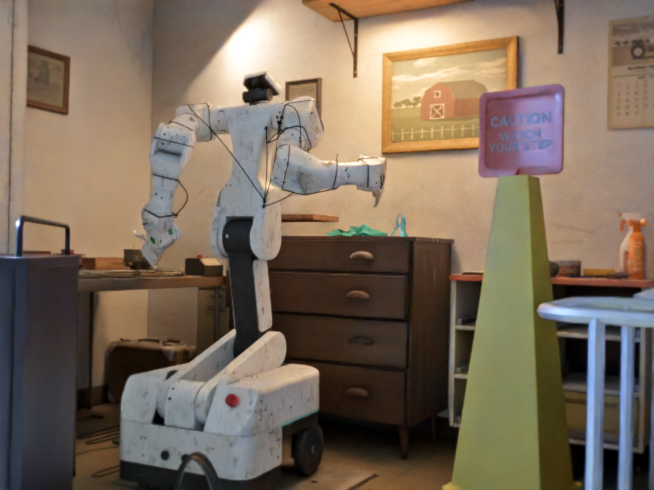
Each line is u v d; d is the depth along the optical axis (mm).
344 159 3461
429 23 3254
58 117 3519
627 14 2844
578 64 2934
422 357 2922
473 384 2077
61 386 1359
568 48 2954
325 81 3517
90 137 3695
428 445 3100
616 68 2857
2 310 1066
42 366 1184
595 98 2901
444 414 3201
